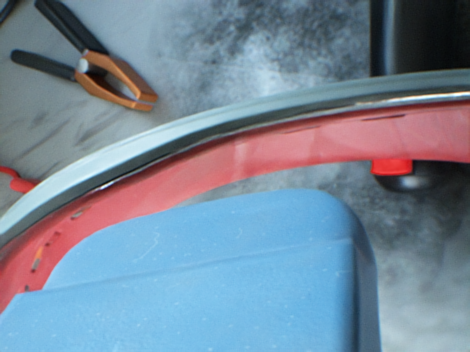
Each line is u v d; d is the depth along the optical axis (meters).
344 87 0.123
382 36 0.299
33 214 0.150
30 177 0.460
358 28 0.338
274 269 0.082
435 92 0.121
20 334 0.087
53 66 0.420
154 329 0.079
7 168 0.461
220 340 0.074
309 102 0.124
